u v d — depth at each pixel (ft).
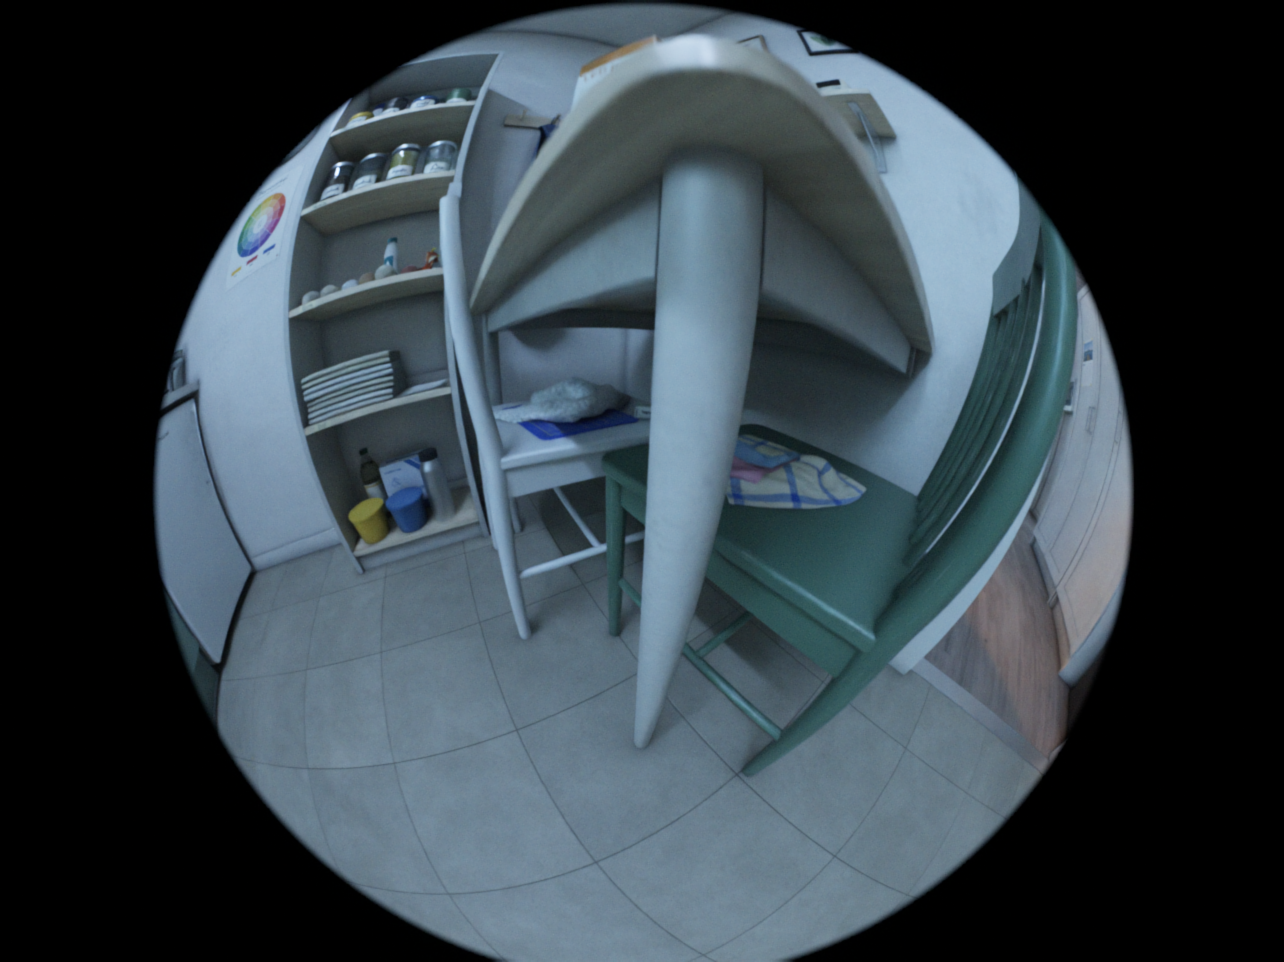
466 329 0.983
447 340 1.977
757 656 1.963
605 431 1.736
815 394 1.978
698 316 0.307
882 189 0.172
